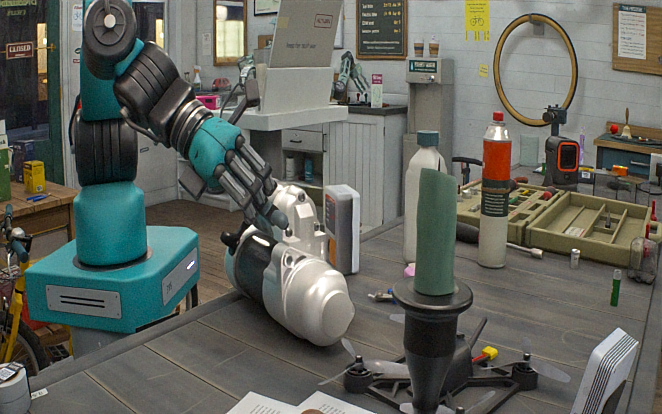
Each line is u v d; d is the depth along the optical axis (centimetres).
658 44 320.0
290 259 75.2
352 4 470.2
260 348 75.0
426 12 429.1
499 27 394.0
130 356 71.3
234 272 87.7
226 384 66.1
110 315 90.5
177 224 510.4
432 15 426.3
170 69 68.9
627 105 343.2
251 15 543.9
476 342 76.1
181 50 585.2
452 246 37.0
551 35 370.1
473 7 403.8
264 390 65.2
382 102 465.1
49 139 469.2
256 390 65.1
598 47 349.7
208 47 588.8
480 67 408.7
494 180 100.6
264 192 71.4
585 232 115.5
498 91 391.1
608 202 140.3
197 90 567.6
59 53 465.6
